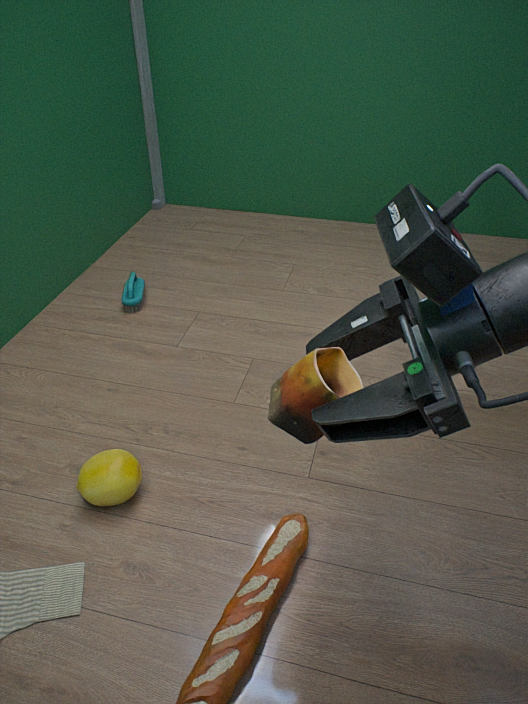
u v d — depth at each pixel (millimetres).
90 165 1004
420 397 333
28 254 870
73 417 718
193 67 1110
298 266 1052
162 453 667
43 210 890
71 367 803
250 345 846
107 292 976
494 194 1109
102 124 1023
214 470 645
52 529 581
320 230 1184
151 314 917
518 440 683
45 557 554
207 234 1169
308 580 534
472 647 483
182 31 1076
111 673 466
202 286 992
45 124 863
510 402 321
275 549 534
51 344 849
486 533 576
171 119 1184
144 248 1116
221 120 1159
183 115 1173
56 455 665
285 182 1203
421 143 1087
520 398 320
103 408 732
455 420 333
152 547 563
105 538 572
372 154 1123
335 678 462
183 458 661
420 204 324
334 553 557
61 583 527
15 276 847
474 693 453
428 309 369
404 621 501
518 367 801
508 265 356
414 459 658
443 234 304
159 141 1220
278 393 406
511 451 668
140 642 487
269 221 1223
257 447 675
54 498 613
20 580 530
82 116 957
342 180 1169
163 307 935
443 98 1031
